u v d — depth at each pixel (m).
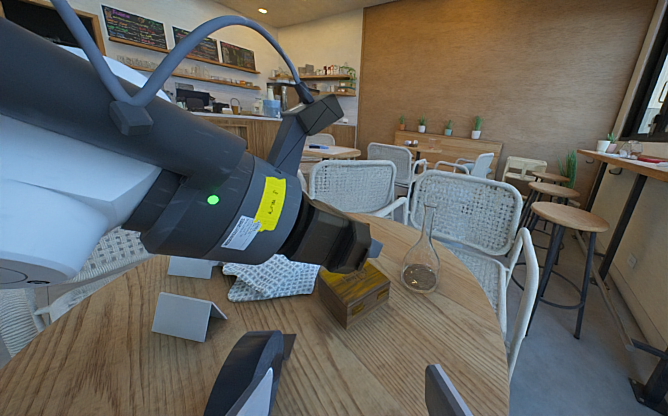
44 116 0.082
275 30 5.417
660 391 0.867
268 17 4.863
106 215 0.110
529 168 2.920
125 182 0.109
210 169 0.120
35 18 3.985
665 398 0.908
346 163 1.105
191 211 0.126
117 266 0.683
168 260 0.375
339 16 4.366
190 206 0.126
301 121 0.183
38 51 0.079
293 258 0.184
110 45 3.433
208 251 0.145
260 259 0.170
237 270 0.340
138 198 0.118
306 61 5.097
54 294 1.080
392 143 4.209
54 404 0.188
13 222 0.080
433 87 3.592
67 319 0.260
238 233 0.147
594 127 2.624
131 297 0.298
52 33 4.159
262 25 5.155
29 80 0.077
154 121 0.101
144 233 0.135
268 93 3.137
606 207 2.166
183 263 0.346
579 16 2.527
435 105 3.627
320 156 1.576
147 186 0.120
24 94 0.077
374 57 4.095
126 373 0.215
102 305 0.282
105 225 0.112
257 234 0.155
